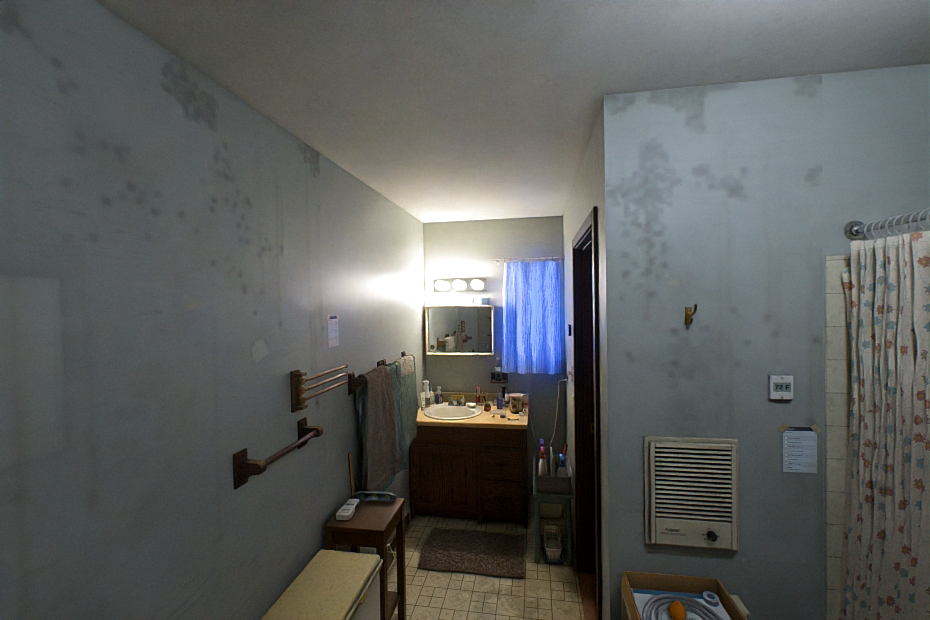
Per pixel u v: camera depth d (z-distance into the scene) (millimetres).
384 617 1768
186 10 951
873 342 1158
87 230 891
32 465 788
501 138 1740
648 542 1377
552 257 3296
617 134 1379
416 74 1236
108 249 935
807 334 1294
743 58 1182
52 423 822
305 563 1705
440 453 3021
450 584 2386
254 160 1429
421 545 2771
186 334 1140
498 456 2948
